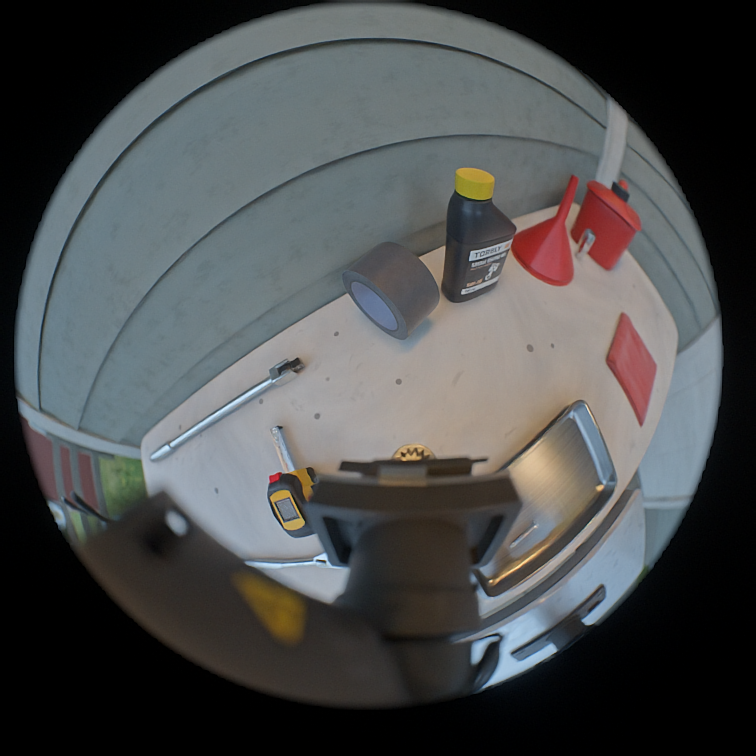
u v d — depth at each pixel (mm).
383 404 277
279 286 280
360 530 82
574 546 127
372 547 66
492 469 218
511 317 285
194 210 138
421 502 80
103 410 208
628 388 182
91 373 148
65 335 81
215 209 152
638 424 157
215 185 132
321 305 360
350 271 233
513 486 75
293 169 160
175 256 160
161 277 172
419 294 226
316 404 294
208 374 343
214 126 82
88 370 141
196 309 233
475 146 200
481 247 210
